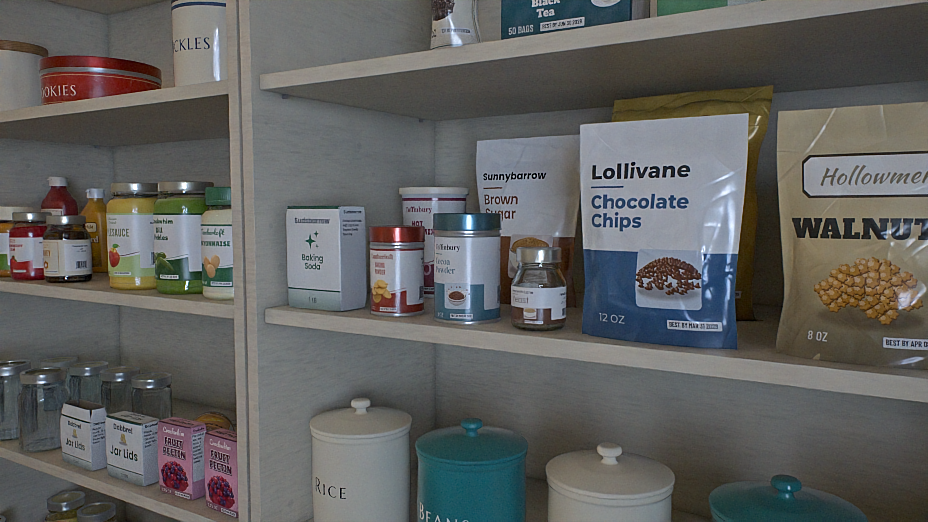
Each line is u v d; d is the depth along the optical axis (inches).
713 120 24.56
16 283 47.36
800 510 24.61
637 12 26.94
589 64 28.12
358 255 34.31
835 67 28.93
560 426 42.69
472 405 45.96
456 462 30.20
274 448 35.84
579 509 27.28
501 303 36.49
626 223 25.85
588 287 27.38
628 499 26.69
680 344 25.10
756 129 29.77
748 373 23.00
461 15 30.43
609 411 40.96
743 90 30.65
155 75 48.51
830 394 34.81
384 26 41.61
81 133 53.83
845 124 22.72
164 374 54.54
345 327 32.15
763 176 35.80
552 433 43.00
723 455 37.71
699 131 24.84
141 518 66.28
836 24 22.22
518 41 26.64
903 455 33.36
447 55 28.35
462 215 29.45
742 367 23.09
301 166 36.59
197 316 60.19
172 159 60.64
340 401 39.74
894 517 33.72
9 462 58.90
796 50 25.80
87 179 63.26
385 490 34.35
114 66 45.87
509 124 43.25
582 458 29.67
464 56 27.93
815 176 23.00
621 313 26.08
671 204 25.04
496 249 30.28
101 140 59.23
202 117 44.31
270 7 34.51
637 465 28.87
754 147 29.95
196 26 39.37
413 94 35.37
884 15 21.23
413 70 29.31
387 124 42.18
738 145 24.23
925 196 21.42
